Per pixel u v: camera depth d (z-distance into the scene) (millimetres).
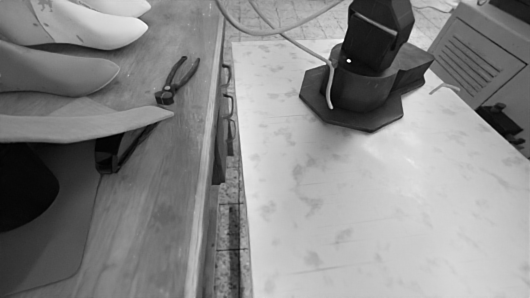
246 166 343
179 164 340
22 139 195
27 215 269
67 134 232
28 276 244
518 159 370
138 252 263
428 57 456
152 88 448
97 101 420
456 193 327
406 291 249
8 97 417
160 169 333
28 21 459
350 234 286
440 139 392
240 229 1178
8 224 260
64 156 338
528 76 885
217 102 463
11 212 251
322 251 272
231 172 1389
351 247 276
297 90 461
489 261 273
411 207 311
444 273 262
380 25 340
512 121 929
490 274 264
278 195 316
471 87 1085
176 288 243
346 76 373
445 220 301
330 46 579
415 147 378
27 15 453
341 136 388
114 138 308
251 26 2617
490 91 1007
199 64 505
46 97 421
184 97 434
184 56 512
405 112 432
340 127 401
